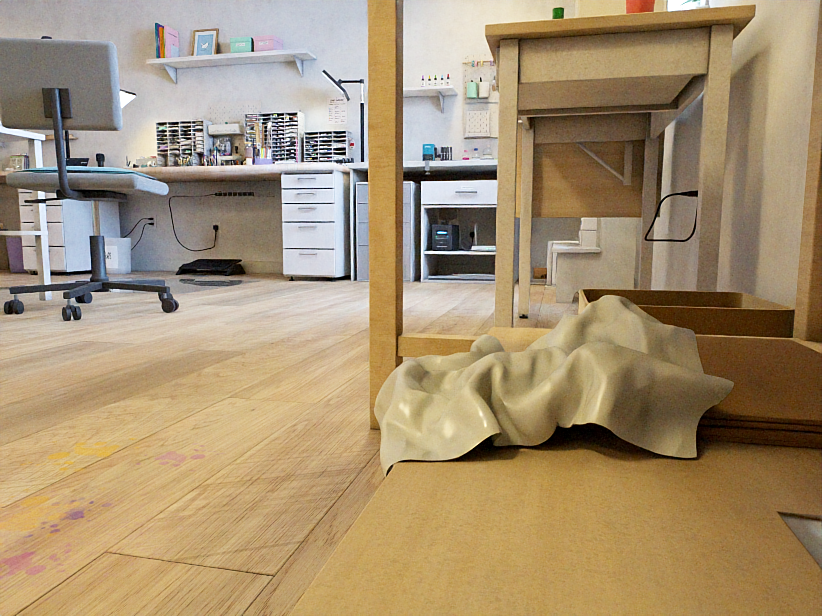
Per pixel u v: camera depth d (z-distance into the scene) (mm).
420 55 4344
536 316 2338
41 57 2087
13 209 5293
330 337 1849
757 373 545
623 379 381
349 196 4171
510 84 1322
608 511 314
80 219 4541
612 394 375
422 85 4187
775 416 416
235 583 549
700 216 1268
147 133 4911
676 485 347
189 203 4899
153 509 695
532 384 425
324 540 625
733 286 1368
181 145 4698
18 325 2065
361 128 4268
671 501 326
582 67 1295
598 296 1259
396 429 418
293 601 521
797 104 1031
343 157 4394
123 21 4844
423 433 414
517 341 810
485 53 4241
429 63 4336
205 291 3292
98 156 4887
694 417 402
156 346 1692
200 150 4656
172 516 677
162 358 1530
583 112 1660
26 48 2077
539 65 1315
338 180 3954
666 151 2287
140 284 2431
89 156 5059
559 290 2789
